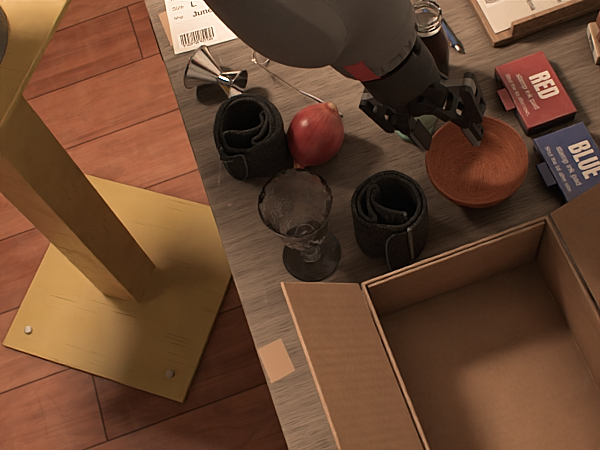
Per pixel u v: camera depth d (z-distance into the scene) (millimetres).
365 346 844
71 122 2245
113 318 1984
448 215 1037
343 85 1134
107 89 2274
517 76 1081
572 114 1057
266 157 1046
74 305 2011
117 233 1792
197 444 1850
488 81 1108
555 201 1027
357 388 804
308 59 757
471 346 963
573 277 874
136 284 1944
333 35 732
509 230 896
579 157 1024
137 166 2162
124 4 2389
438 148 1039
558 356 946
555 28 1129
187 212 2075
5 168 1400
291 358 988
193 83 1129
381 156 1083
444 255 894
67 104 2271
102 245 1741
